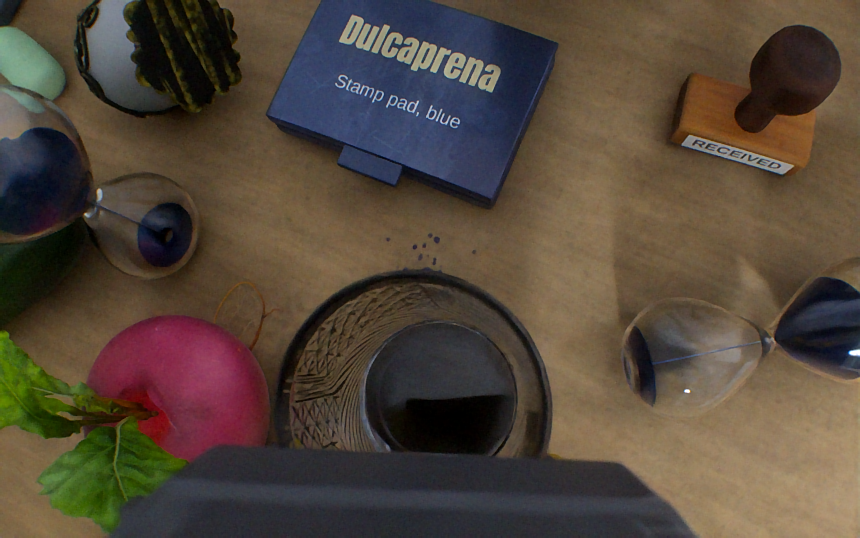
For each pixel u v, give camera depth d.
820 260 0.228
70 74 0.265
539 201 0.240
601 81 0.239
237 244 0.252
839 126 0.228
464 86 0.226
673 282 0.234
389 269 0.245
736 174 0.232
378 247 0.246
